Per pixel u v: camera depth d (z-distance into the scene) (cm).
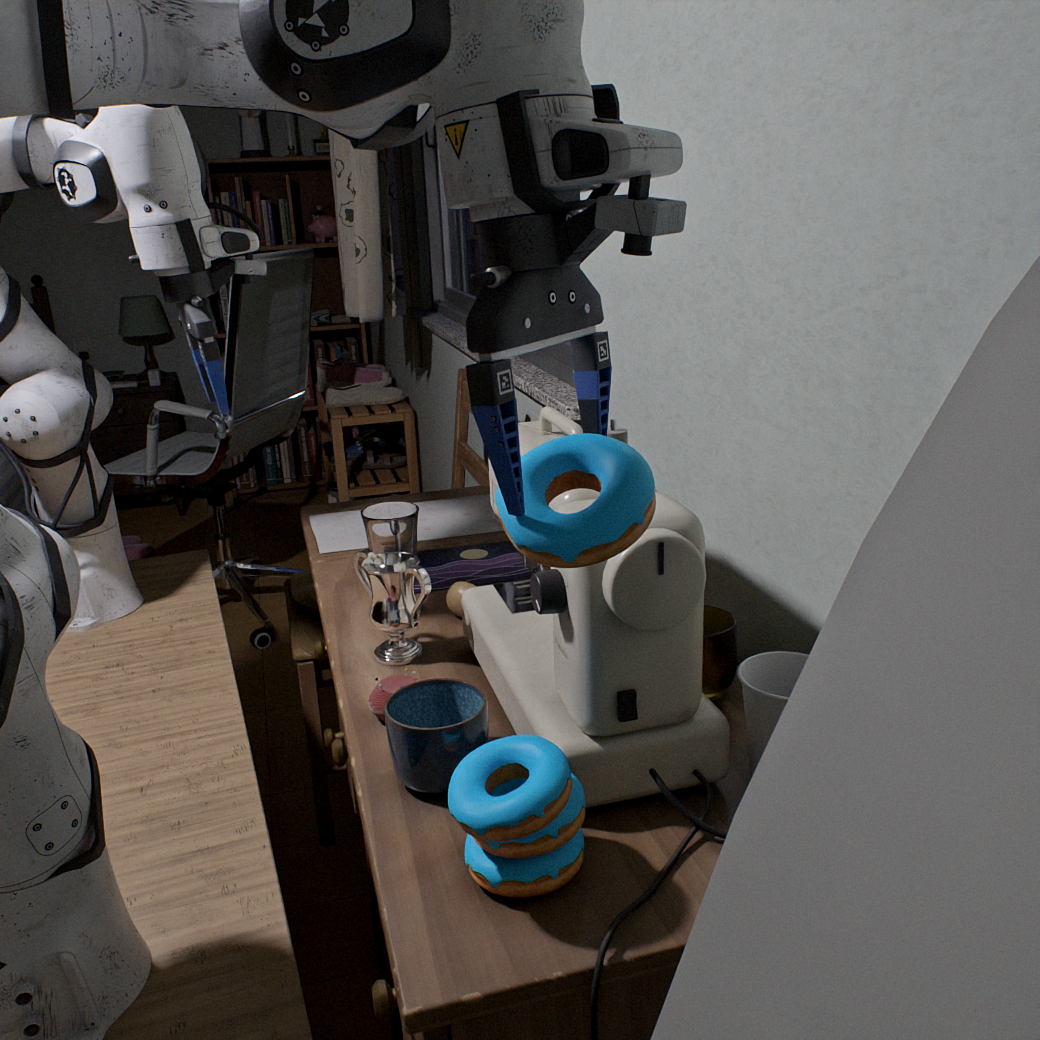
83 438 142.8
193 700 127.6
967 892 8.6
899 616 10.0
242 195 398.6
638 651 81.0
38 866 72.5
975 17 67.0
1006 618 9.4
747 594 110.6
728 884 10.0
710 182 107.0
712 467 115.3
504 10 48.2
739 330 104.8
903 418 79.7
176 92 60.5
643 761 84.5
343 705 105.9
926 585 10.0
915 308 76.6
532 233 52.5
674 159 50.7
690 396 118.8
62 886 74.1
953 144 70.5
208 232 107.5
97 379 152.0
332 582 139.9
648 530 76.7
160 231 105.1
